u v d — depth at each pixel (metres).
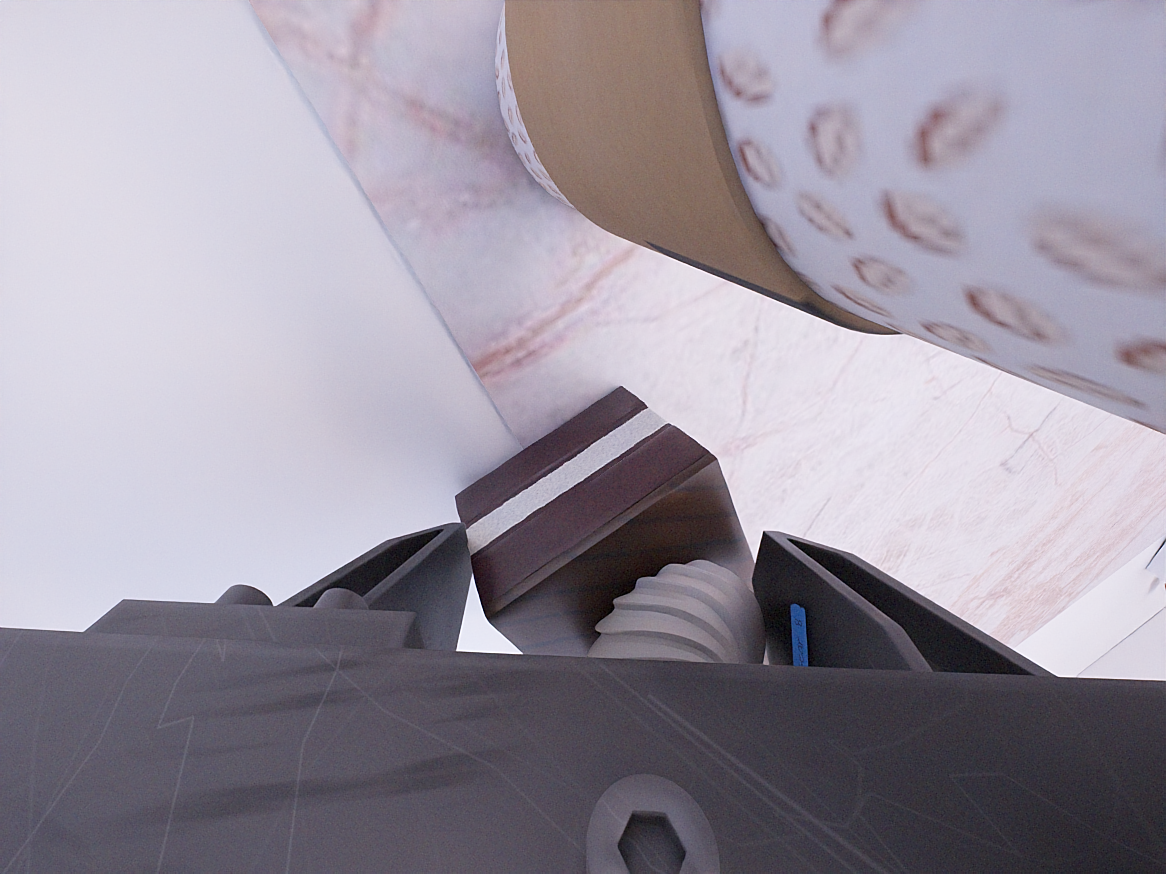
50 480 0.082
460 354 0.099
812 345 0.134
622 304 0.105
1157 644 0.570
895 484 0.187
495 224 0.088
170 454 0.087
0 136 0.062
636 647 0.075
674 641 0.074
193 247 0.075
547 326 0.101
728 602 0.079
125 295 0.074
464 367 0.101
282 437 0.093
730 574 0.084
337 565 0.112
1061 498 0.265
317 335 0.087
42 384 0.075
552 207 0.090
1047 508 0.264
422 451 0.106
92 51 0.061
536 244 0.092
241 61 0.067
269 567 0.105
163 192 0.070
